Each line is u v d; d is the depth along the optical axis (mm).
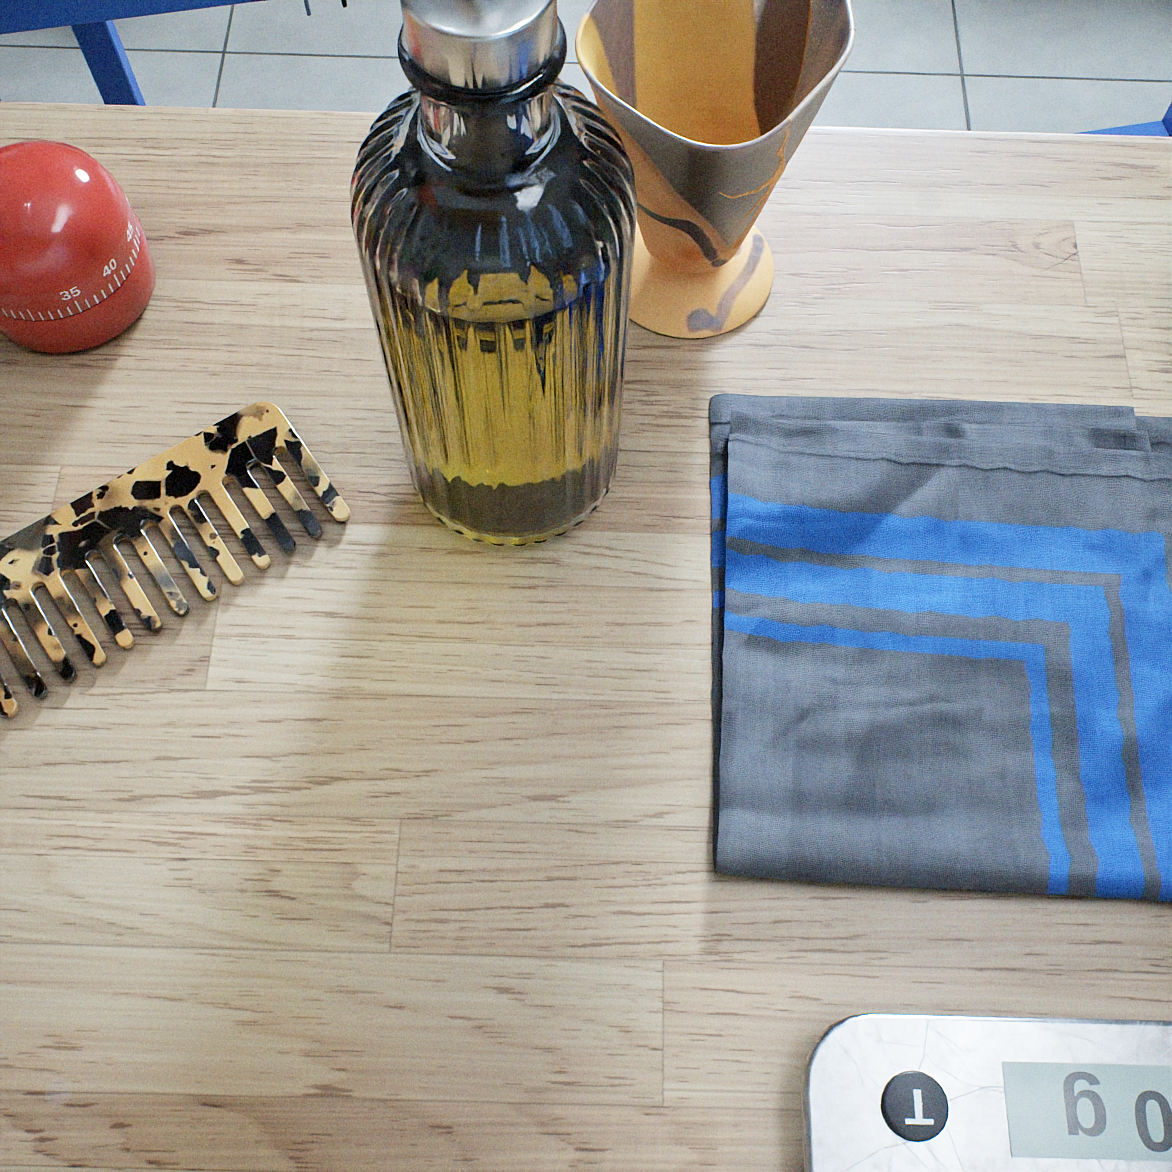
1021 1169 349
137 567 437
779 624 428
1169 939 392
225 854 398
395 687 421
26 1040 375
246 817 403
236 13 1784
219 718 416
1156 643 427
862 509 446
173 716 416
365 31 1774
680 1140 367
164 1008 379
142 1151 363
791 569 436
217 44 1759
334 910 391
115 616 425
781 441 456
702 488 454
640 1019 380
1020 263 497
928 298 489
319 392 467
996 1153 350
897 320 485
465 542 443
